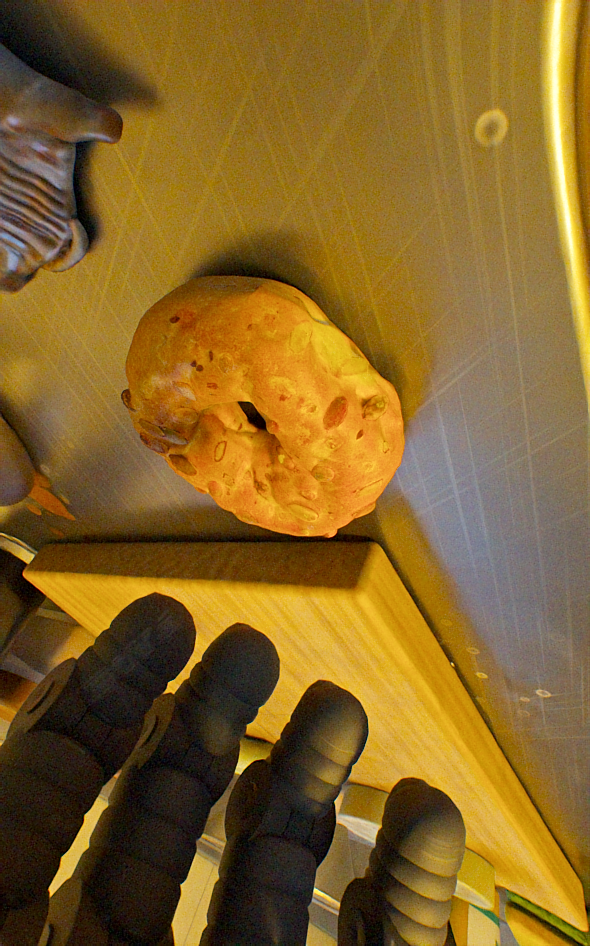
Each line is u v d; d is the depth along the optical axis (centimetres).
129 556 28.7
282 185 12.4
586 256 11.3
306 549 22.4
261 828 8.5
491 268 12.0
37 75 11.7
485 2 9.1
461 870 39.6
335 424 13.5
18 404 24.1
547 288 11.8
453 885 8.0
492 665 24.7
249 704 9.2
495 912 58.2
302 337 13.1
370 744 31.2
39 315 19.1
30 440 26.1
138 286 16.3
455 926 56.6
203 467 17.8
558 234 10.9
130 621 8.3
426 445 16.5
